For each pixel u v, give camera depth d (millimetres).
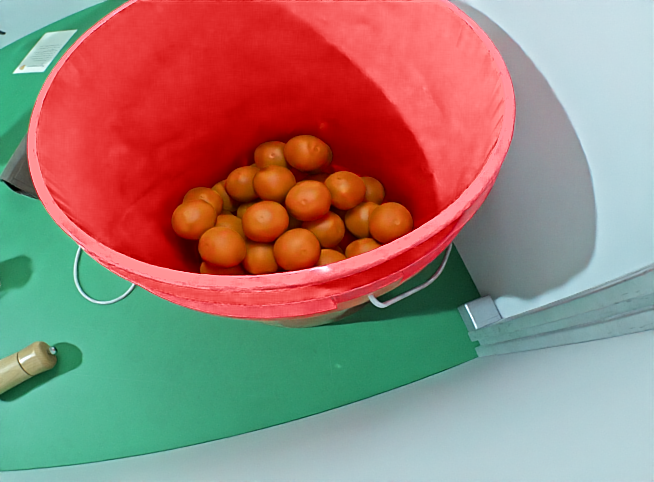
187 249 550
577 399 156
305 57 415
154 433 507
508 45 293
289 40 390
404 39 334
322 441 295
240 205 565
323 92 470
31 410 510
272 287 198
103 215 309
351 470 184
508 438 147
